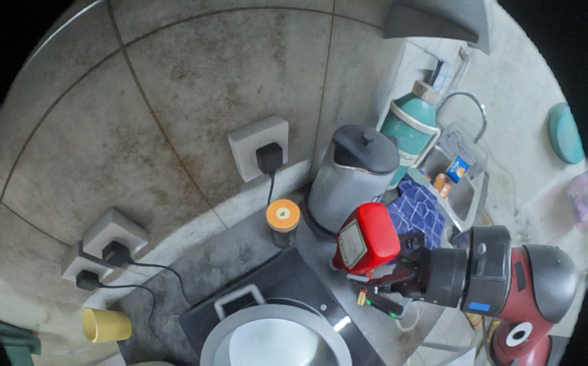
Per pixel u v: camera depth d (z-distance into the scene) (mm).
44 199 63
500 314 63
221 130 199
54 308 126
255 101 190
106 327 201
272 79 173
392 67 230
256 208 415
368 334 301
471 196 496
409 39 159
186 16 57
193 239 352
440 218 397
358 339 246
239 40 108
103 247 159
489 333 595
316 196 336
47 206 70
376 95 296
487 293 80
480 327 693
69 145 67
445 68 219
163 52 78
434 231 396
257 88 175
